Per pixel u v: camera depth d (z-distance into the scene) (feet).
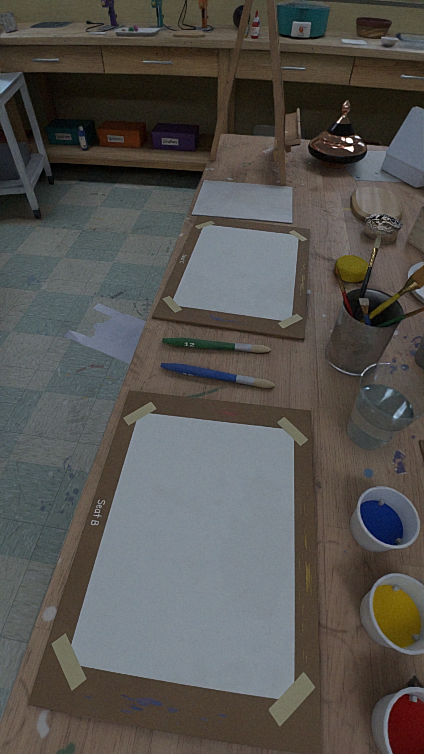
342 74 6.419
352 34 6.972
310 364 2.012
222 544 1.405
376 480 1.594
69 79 8.704
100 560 1.363
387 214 2.966
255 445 1.675
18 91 9.043
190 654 1.184
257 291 2.370
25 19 7.865
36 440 4.406
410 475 1.609
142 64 6.737
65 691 1.116
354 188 3.389
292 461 1.626
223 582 1.322
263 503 1.507
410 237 2.779
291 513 1.482
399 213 2.982
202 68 6.662
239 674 1.151
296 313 2.243
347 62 6.273
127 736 1.065
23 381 4.969
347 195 3.294
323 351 2.074
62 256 6.836
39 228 7.472
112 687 1.126
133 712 1.088
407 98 8.034
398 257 2.678
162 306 2.271
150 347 2.080
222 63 6.557
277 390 1.898
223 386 1.911
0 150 7.471
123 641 1.204
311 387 1.912
